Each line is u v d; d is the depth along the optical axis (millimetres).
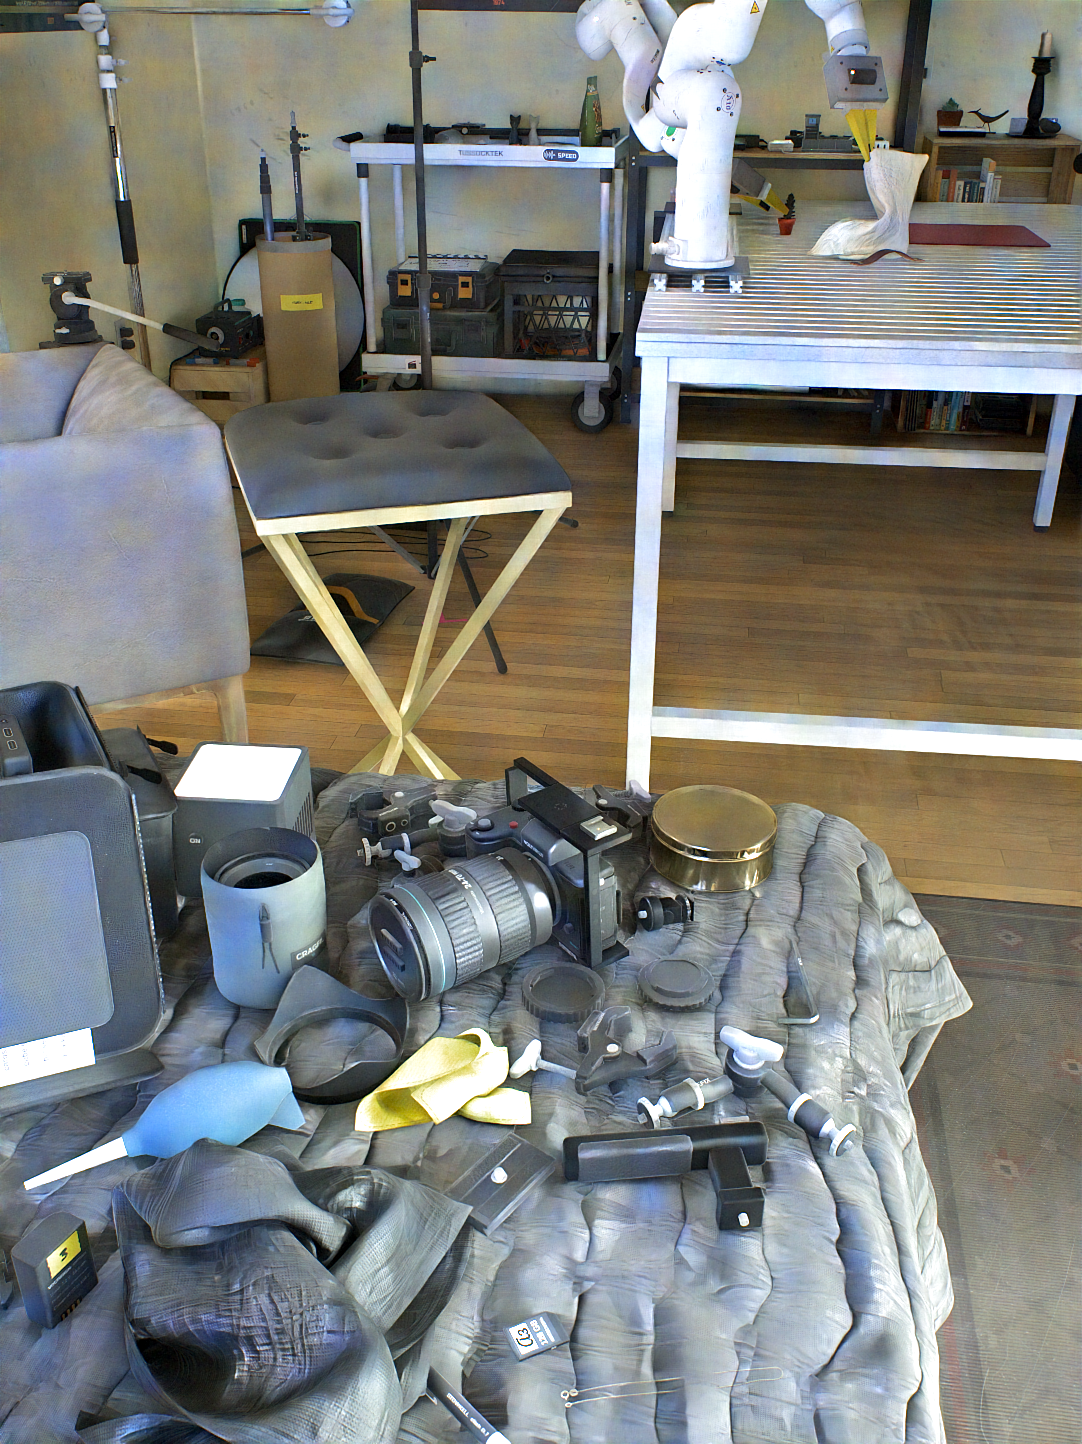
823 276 2494
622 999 1052
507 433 1802
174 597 2181
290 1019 1013
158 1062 950
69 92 4006
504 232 4987
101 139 4221
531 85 4749
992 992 2016
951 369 2020
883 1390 759
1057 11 4417
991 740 2288
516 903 1041
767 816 1213
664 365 2065
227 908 995
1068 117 4550
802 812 1304
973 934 2144
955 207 3421
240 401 4769
